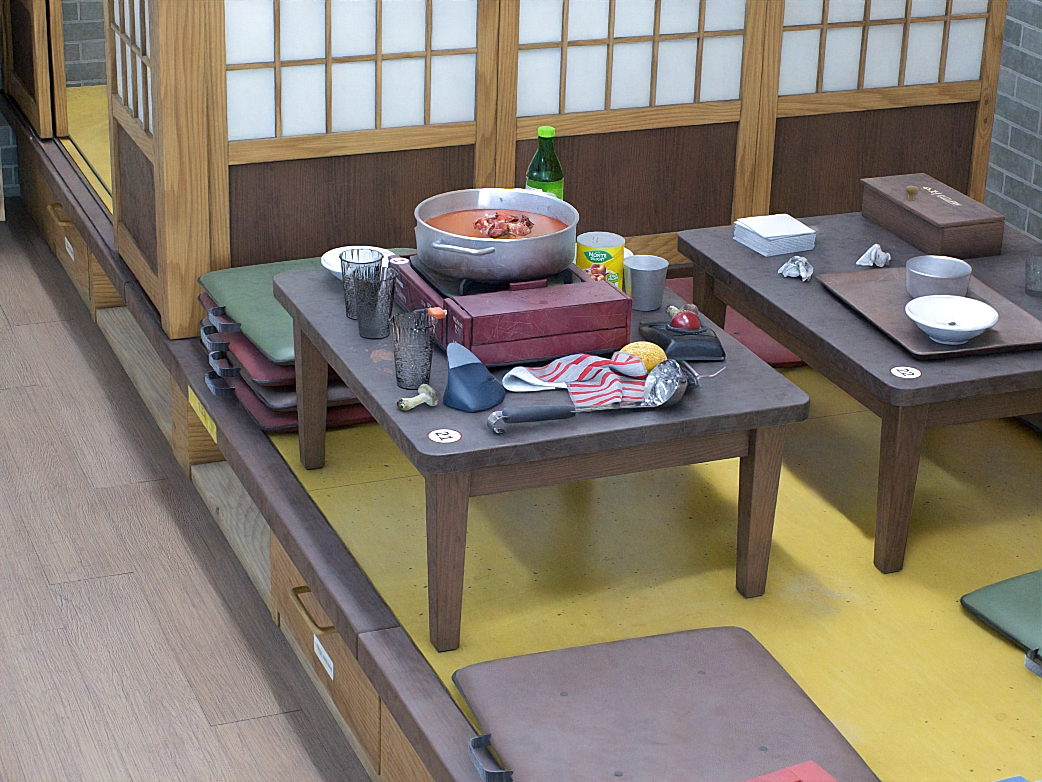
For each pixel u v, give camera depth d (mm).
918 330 3333
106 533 4000
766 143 4457
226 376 3794
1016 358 3246
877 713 2918
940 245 3633
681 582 3252
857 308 3374
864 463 3669
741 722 2811
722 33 4325
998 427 3828
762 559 3186
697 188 4445
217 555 3932
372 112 4111
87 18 5728
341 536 3359
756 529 3159
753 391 3097
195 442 4188
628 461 3041
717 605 3188
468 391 3003
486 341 3105
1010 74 4632
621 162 4354
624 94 4302
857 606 3197
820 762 2726
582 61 4240
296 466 3591
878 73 4512
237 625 3696
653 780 2678
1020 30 4578
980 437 3785
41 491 4156
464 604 3168
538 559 3307
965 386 3163
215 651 3612
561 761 2712
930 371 3188
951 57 4566
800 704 2858
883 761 2808
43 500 4120
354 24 4030
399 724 2938
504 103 4196
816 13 4400
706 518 3456
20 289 5172
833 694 2961
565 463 3001
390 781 3150
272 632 3677
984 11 4554
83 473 4237
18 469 4245
